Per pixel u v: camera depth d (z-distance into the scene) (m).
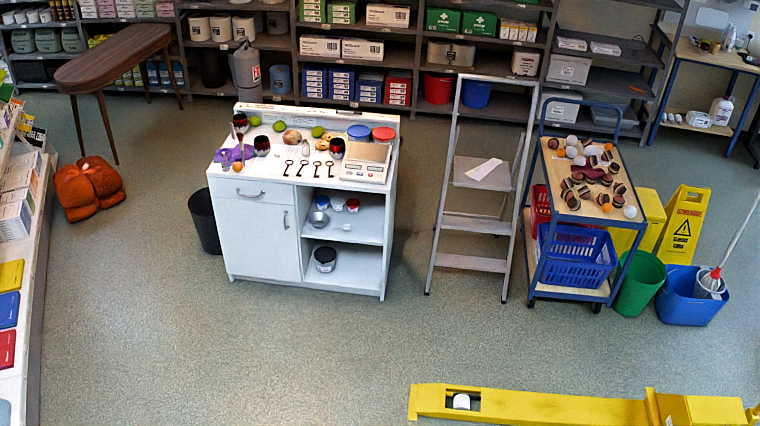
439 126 4.532
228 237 2.858
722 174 4.205
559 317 2.997
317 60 4.342
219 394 2.553
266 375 2.652
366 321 2.942
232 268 3.014
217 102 4.746
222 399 2.533
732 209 3.836
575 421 2.403
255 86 4.277
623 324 2.962
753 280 3.248
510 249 2.928
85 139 4.254
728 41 3.975
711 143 4.592
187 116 4.550
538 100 4.314
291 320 2.926
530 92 4.807
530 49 4.178
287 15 4.493
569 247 3.180
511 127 4.574
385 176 2.547
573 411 2.444
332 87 4.509
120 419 2.403
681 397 2.116
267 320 2.919
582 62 4.078
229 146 2.762
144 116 4.545
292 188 2.587
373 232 2.848
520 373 2.708
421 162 4.114
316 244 3.262
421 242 3.437
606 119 4.352
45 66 4.715
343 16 4.093
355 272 3.098
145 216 3.534
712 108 4.383
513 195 3.845
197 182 3.837
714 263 3.366
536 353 2.805
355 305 3.025
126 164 3.988
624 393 2.611
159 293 3.026
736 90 4.442
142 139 4.260
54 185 3.416
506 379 2.679
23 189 3.092
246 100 4.333
